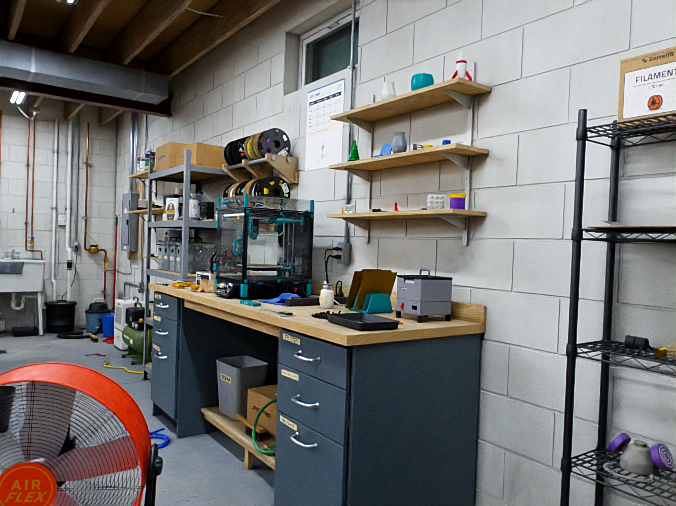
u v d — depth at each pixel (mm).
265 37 3770
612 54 1775
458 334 2078
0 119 6352
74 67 4294
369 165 2594
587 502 1815
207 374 3274
